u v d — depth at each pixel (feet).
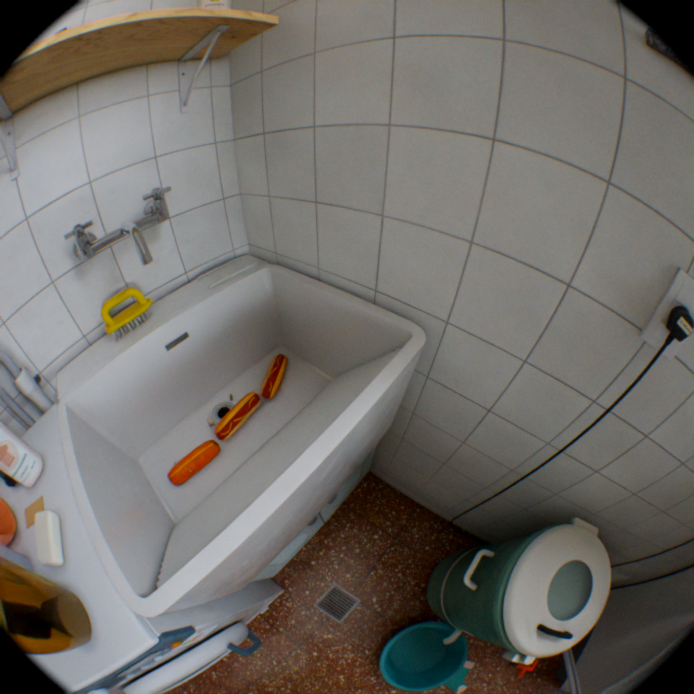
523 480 1.681
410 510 3.186
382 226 1.312
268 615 2.052
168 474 1.481
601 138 0.422
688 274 0.398
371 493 3.377
